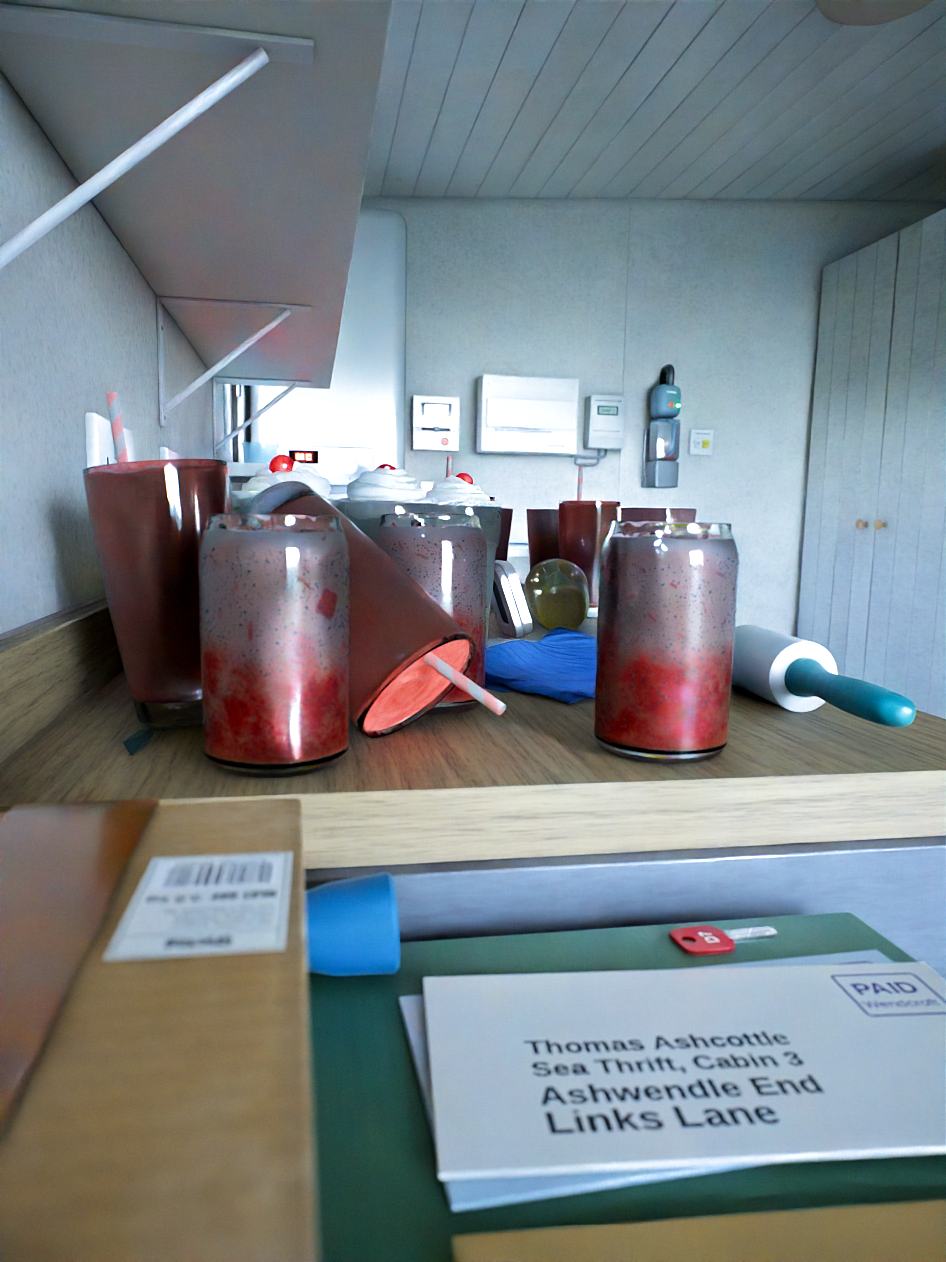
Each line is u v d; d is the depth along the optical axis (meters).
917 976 0.370
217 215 0.749
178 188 0.689
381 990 0.360
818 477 3.007
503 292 2.827
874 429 2.709
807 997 0.352
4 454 0.515
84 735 0.525
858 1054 0.315
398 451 2.566
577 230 2.843
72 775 0.445
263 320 1.151
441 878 0.428
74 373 0.670
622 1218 0.245
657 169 2.610
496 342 2.845
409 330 2.790
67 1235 0.127
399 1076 0.305
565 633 0.831
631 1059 0.309
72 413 0.663
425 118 2.186
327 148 0.608
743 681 0.674
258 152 0.617
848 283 2.835
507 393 2.788
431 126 2.233
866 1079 0.301
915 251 2.522
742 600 3.125
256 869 0.256
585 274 2.867
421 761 0.484
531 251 2.825
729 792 0.464
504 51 1.888
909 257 2.547
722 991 0.355
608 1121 0.277
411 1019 0.336
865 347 2.750
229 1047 0.173
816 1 1.705
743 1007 0.344
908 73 2.085
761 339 3.006
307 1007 0.189
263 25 0.457
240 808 0.313
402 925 0.428
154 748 0.499
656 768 0.479
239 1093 0.159
